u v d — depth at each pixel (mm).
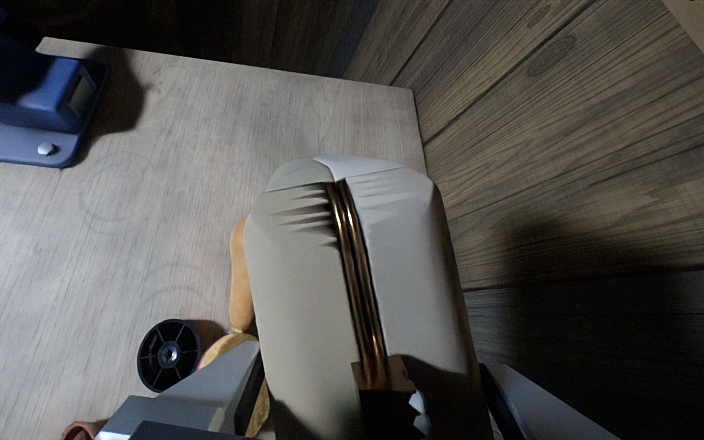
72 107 404
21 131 420
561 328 266
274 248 78
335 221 79
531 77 328
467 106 422
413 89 570
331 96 533
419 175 83
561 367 262
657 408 202
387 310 76
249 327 359
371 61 794
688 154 204
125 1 1356
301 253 77
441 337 75
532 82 326
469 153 406
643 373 211
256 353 95
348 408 74
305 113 509
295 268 77
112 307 351
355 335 75
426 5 556
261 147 470
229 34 1472
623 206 235
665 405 199
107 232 387
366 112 526
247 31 1451
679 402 193
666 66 221
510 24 364
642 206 224
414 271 76
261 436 316
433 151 485
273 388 80
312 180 88
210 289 372
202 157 450
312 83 541
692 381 189
